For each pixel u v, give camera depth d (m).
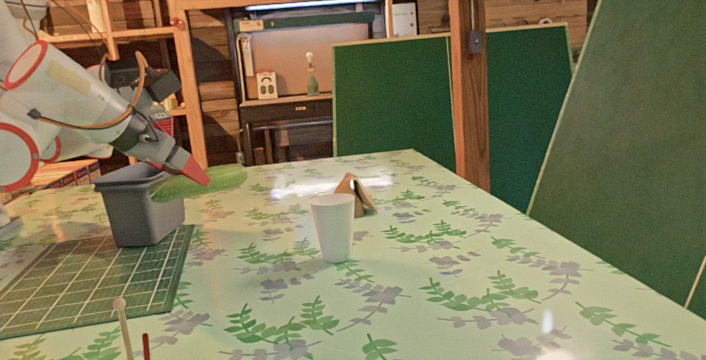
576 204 1.566
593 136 1.562
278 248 0.997
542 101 3.299
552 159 1.757
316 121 5.305
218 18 4.995
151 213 1.046
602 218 1.434
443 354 0.602
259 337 0.675
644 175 1.314
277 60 4.824
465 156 2.817
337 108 3.462
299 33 4.794
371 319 0.696
